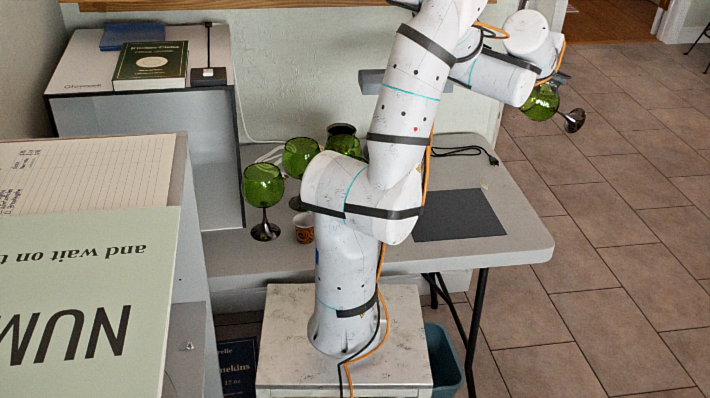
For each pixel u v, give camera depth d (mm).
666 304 2488
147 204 864
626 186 3191
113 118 1794
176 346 1149
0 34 1240
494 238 1609
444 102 2012
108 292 707
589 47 4790
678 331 2369
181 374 1097
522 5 2654
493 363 2213
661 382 2168
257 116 1933
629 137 3623
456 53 1254
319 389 1242
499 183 1823
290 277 1492
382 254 1262
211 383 1394
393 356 1294
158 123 1829
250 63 1830
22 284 713
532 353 2257
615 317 2420
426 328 2189
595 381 2162
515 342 2298
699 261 2715
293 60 1847
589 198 3091
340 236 1147
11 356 628
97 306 688
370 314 1281
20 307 683
